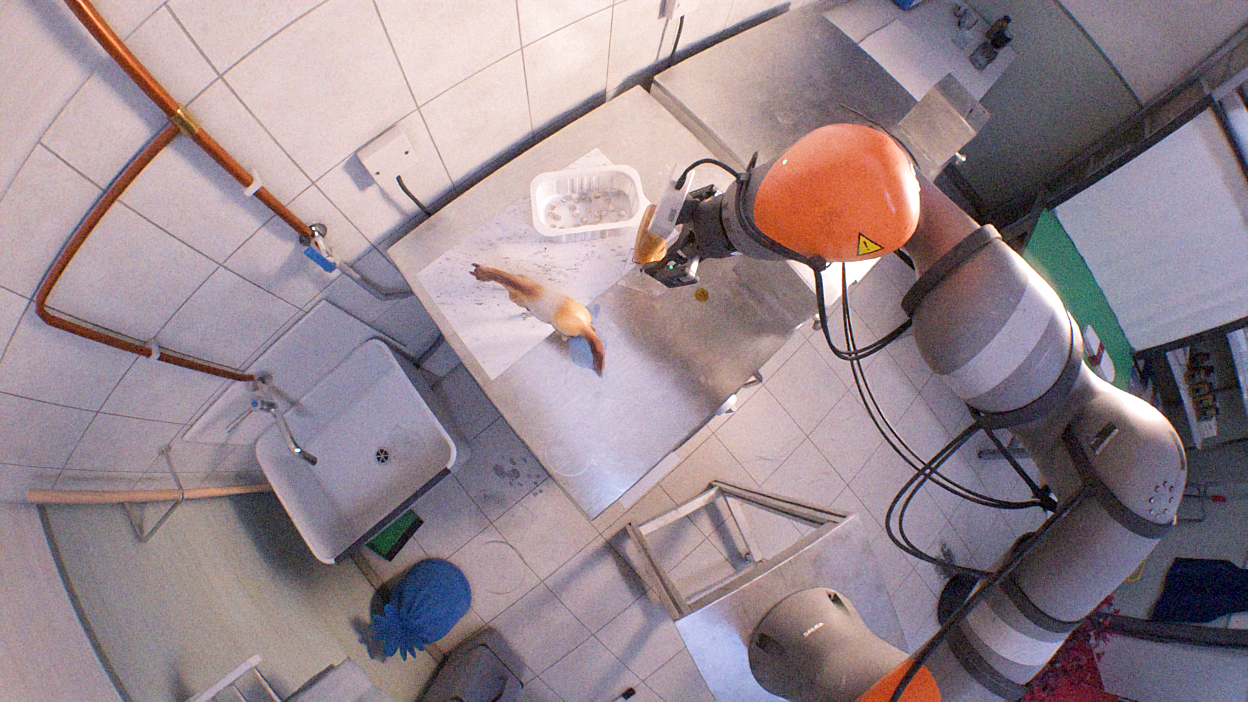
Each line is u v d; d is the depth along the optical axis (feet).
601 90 3.062
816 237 1.216
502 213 2.586
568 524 5.356
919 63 4.196
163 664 1.375
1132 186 3.228
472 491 5.331
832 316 6.452
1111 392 0.930
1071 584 0.783
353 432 3.806
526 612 4.993
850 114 3.112
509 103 2.512
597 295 2.516
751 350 2.530
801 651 1.962
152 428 1.894
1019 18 4.414
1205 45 1.892
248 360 2.384
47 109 0.524
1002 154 6.242
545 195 2.576
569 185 2.578
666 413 2.392
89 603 1.097
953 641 1.109
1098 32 3.415
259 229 1.783
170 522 2.340
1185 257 2.863
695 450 5.757
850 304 6.538
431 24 1.657
